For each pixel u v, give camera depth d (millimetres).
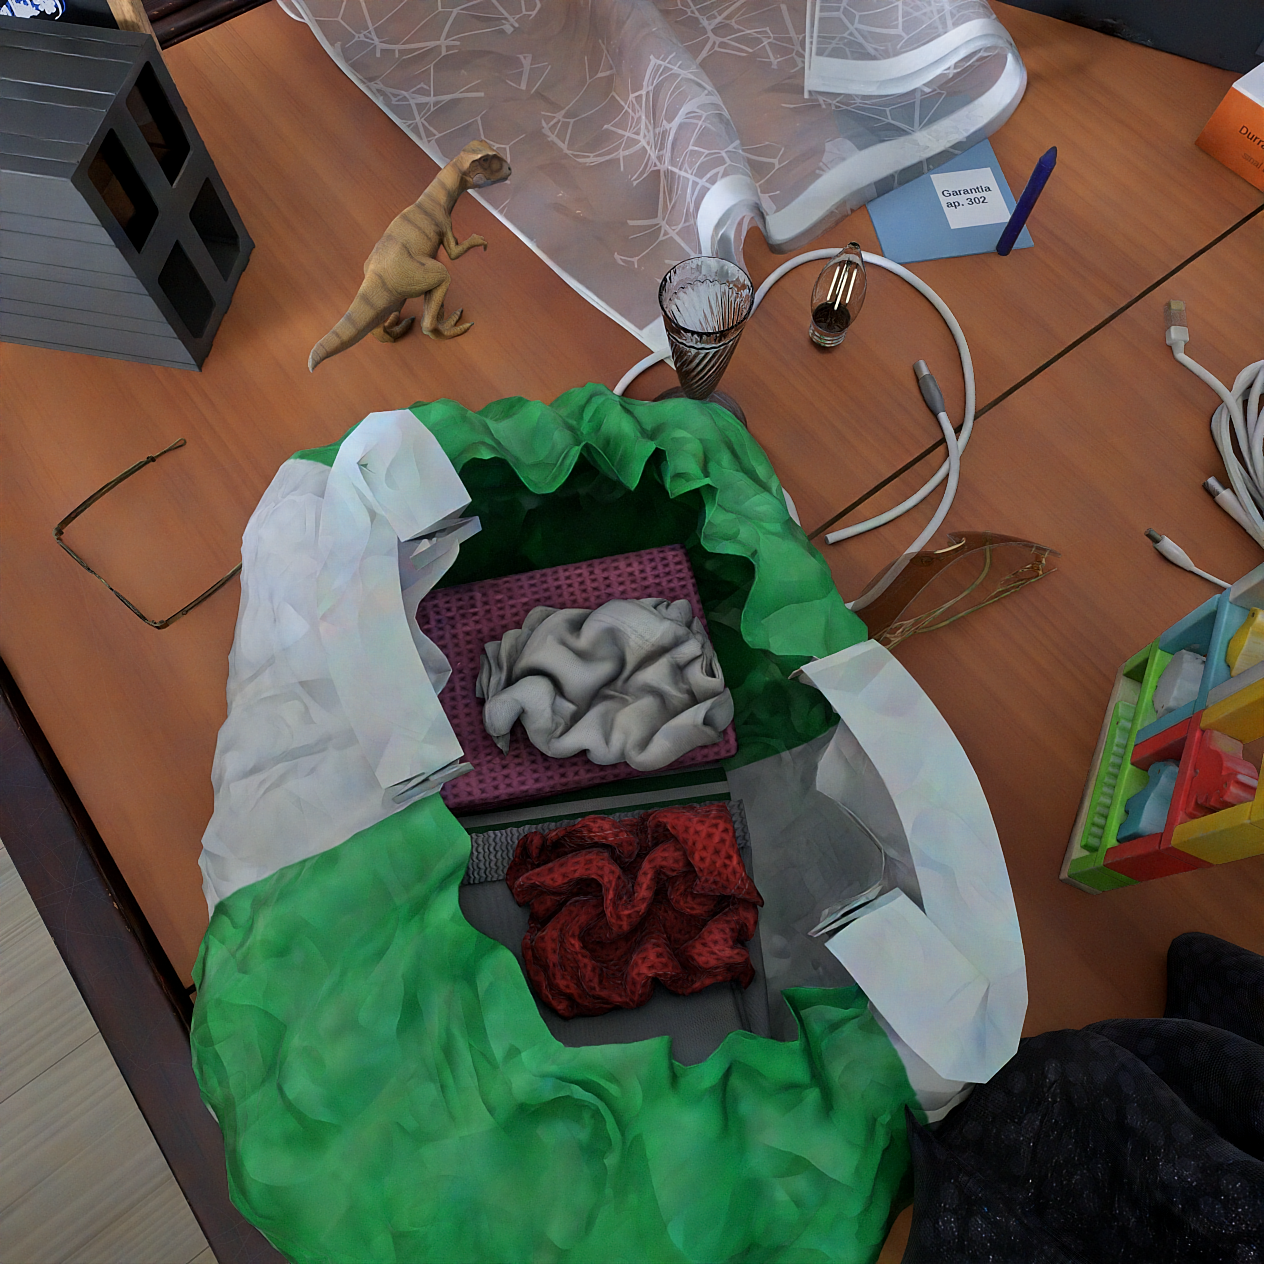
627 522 593
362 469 366
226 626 566
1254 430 593
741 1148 321
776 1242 331
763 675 555
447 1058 352
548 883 408
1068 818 525
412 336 650
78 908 485
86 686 551
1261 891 510
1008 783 532
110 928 481
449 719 471
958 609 573
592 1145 338
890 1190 339
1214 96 746
